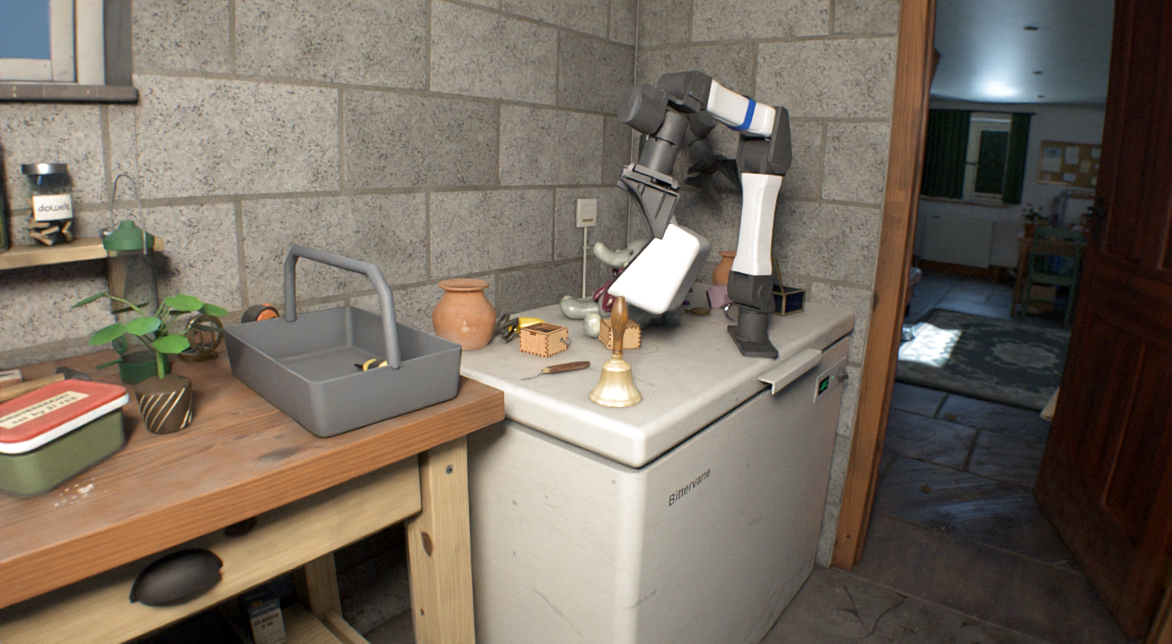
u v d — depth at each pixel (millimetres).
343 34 1219
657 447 883
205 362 934
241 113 1089
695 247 1010
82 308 926
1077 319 2067
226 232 1108
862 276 1682
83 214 906
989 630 1564
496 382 1017
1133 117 1747
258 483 613
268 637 1128
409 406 789
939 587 1765
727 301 1573
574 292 1965
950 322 5106
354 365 926
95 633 535
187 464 620
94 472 581
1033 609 1638
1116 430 1719
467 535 939
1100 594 1650
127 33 936
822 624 1622
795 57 1694
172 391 675
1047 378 3697
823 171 1702
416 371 784
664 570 983
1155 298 1579
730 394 1055
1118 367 1752
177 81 987
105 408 595
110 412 615
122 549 507
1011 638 1526
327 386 689
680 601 1057
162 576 575
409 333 921
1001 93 6381
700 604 1134
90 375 842
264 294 1187
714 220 1935
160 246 912
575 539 954
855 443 1791
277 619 1139
